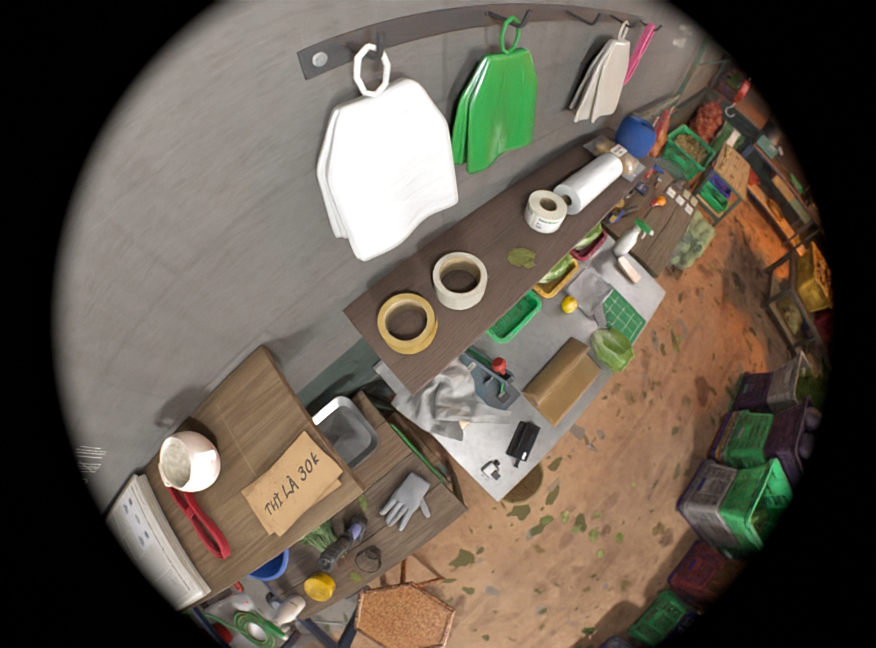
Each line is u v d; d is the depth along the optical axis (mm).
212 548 304
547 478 1584
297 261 388
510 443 941
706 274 2088
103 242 143
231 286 321
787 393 1075
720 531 1100
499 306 578
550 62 388
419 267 608
